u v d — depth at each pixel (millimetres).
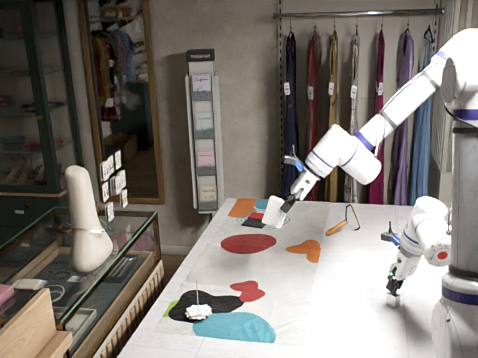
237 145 3958
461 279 1337
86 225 2059
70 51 3959
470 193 1303
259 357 1736
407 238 1820
